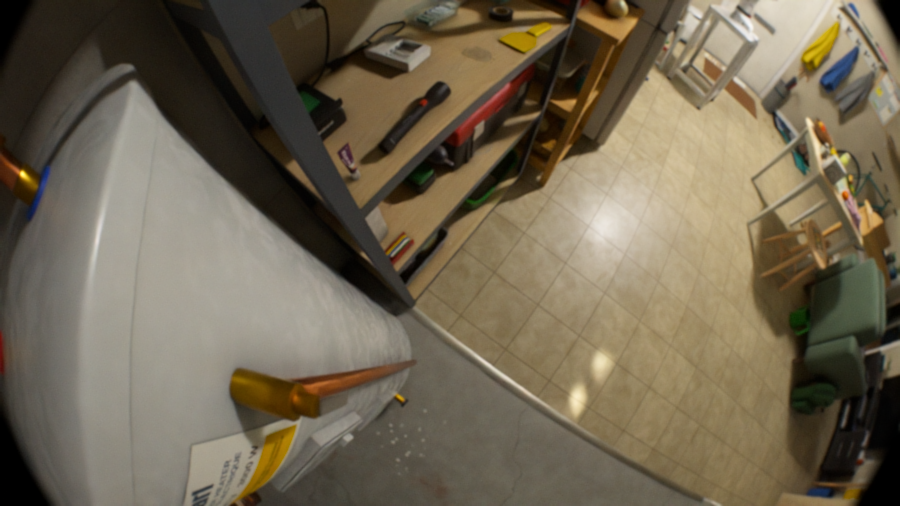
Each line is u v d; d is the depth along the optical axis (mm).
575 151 1530
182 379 111
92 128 81
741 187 1510
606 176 1479
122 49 187
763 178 1563
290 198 759
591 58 1134
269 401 152
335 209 386
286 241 343
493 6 629
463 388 1117
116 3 127
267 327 218
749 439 904
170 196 130
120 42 176
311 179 329
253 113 504
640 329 1194
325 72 539
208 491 113
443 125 495
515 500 929
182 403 107
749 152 1650
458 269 1293
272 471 219
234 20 131
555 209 1401
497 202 1351
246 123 486
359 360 473
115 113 89
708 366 1106
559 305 1239
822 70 1035
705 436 965
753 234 1379
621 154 1538
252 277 214
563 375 1132
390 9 600
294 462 279
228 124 464
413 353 1165
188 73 324
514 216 1384
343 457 989
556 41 653
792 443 796
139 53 219
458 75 543
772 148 1714
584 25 671
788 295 1217
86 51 127
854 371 464
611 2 644
